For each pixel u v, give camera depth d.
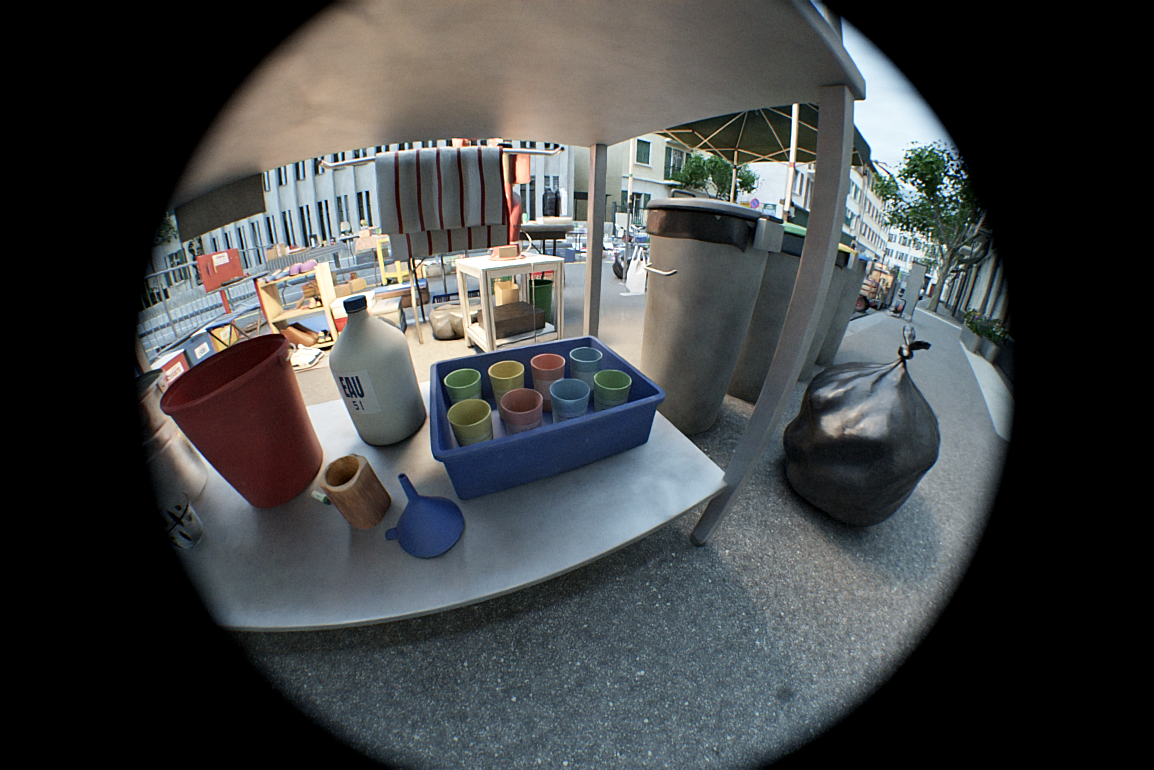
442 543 0.335
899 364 0.443
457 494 0.411
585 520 0.401
